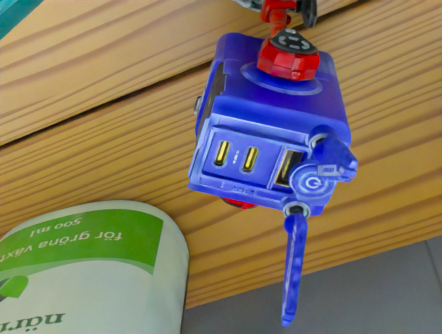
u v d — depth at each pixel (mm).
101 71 311
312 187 215
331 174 186
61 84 316
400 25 281
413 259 392
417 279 378
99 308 264
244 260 335
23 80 319
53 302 271
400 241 317
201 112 258
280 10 262
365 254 323
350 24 284
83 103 318
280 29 243
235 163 222
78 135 324
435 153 299
